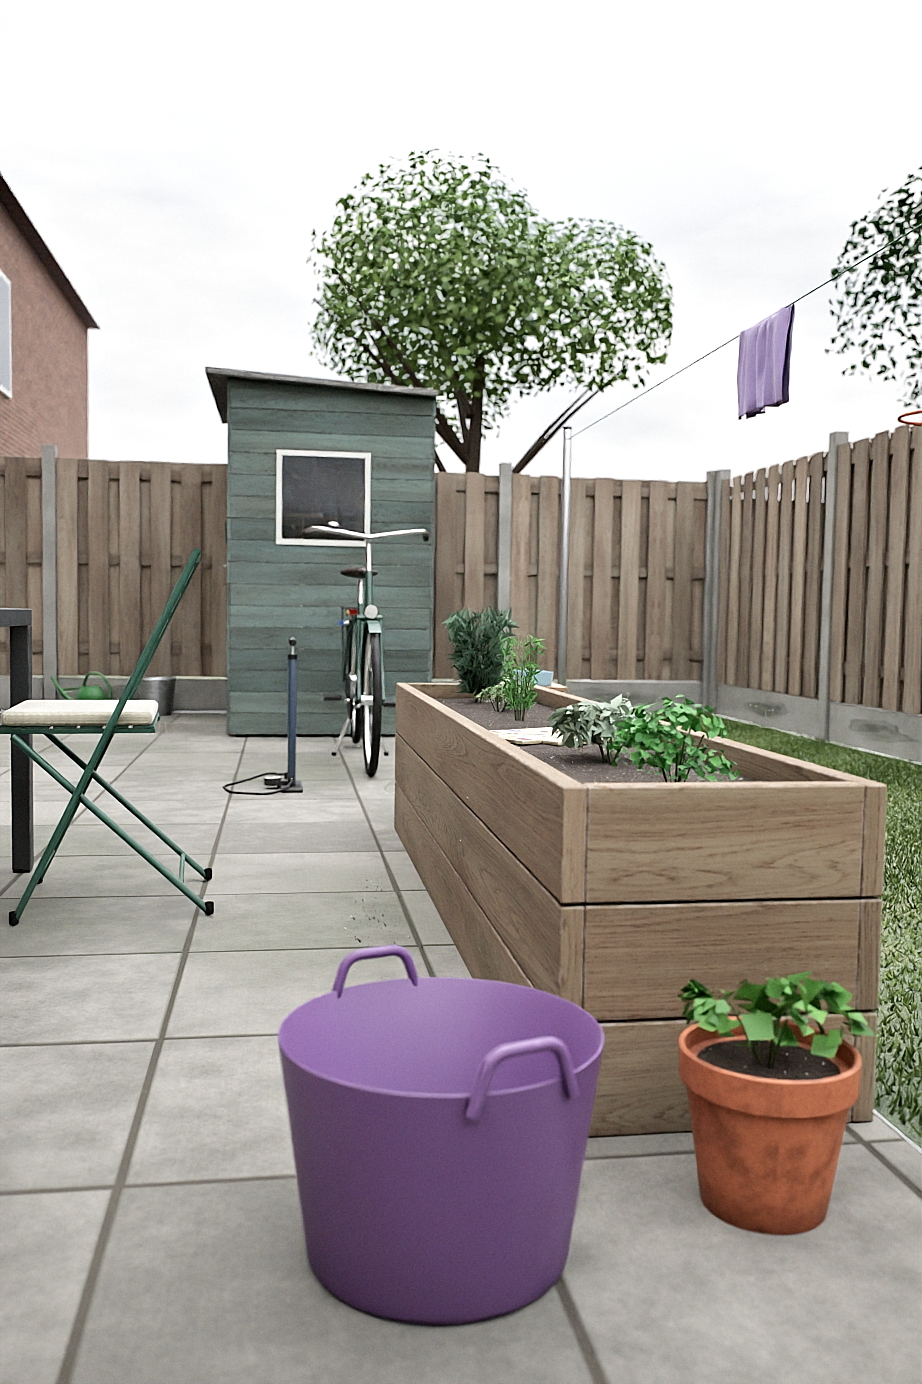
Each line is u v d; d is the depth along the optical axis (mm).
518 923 1860
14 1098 1711
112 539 8180
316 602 6674
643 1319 1196
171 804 4327
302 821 4026
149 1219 1376
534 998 1447
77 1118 1648
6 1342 1143
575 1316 1203
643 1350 1145
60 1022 2025
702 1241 1348
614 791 1581
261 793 4577
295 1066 1204
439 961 2420
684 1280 1268
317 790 4729
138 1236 1339
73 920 2689
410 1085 1475
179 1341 1149
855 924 1652
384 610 6739
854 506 6685
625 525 8726
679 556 8810
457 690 3884
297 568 6643
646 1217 1400
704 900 1632
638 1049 1613
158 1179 1476
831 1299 1237
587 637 8776
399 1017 1476
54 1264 1281
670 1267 1293
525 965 1804
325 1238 1215
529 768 1784
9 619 2877
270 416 6560
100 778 3028
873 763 5939
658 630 8825
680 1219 1396
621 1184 1480
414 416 6687
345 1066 1432
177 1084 1770
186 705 8315
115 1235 1340
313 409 6594
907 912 2894
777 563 7800
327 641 6699
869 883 1651
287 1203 1420
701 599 8897
